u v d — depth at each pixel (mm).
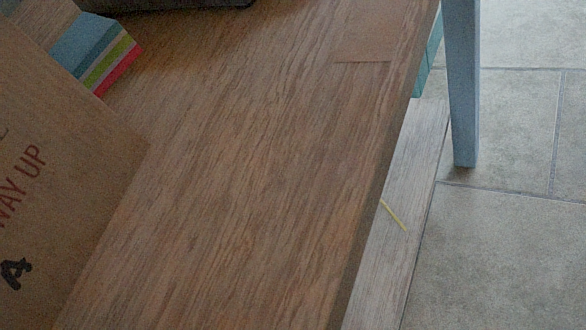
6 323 263
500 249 1013
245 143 318
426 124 996
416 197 906
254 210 281
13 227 261
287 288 242
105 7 500
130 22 496
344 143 283
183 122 359
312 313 229
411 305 1020
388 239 878
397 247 862
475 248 1036
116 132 325
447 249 1060
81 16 453
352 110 296
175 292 269
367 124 285
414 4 331
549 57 1250
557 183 1048
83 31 434
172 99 383
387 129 278
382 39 322
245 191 293
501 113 1209
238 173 304
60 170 286
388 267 847
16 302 267
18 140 259
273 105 329
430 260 1061
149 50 445
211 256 274
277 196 280
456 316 971
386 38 321
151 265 288
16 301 267
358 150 276
